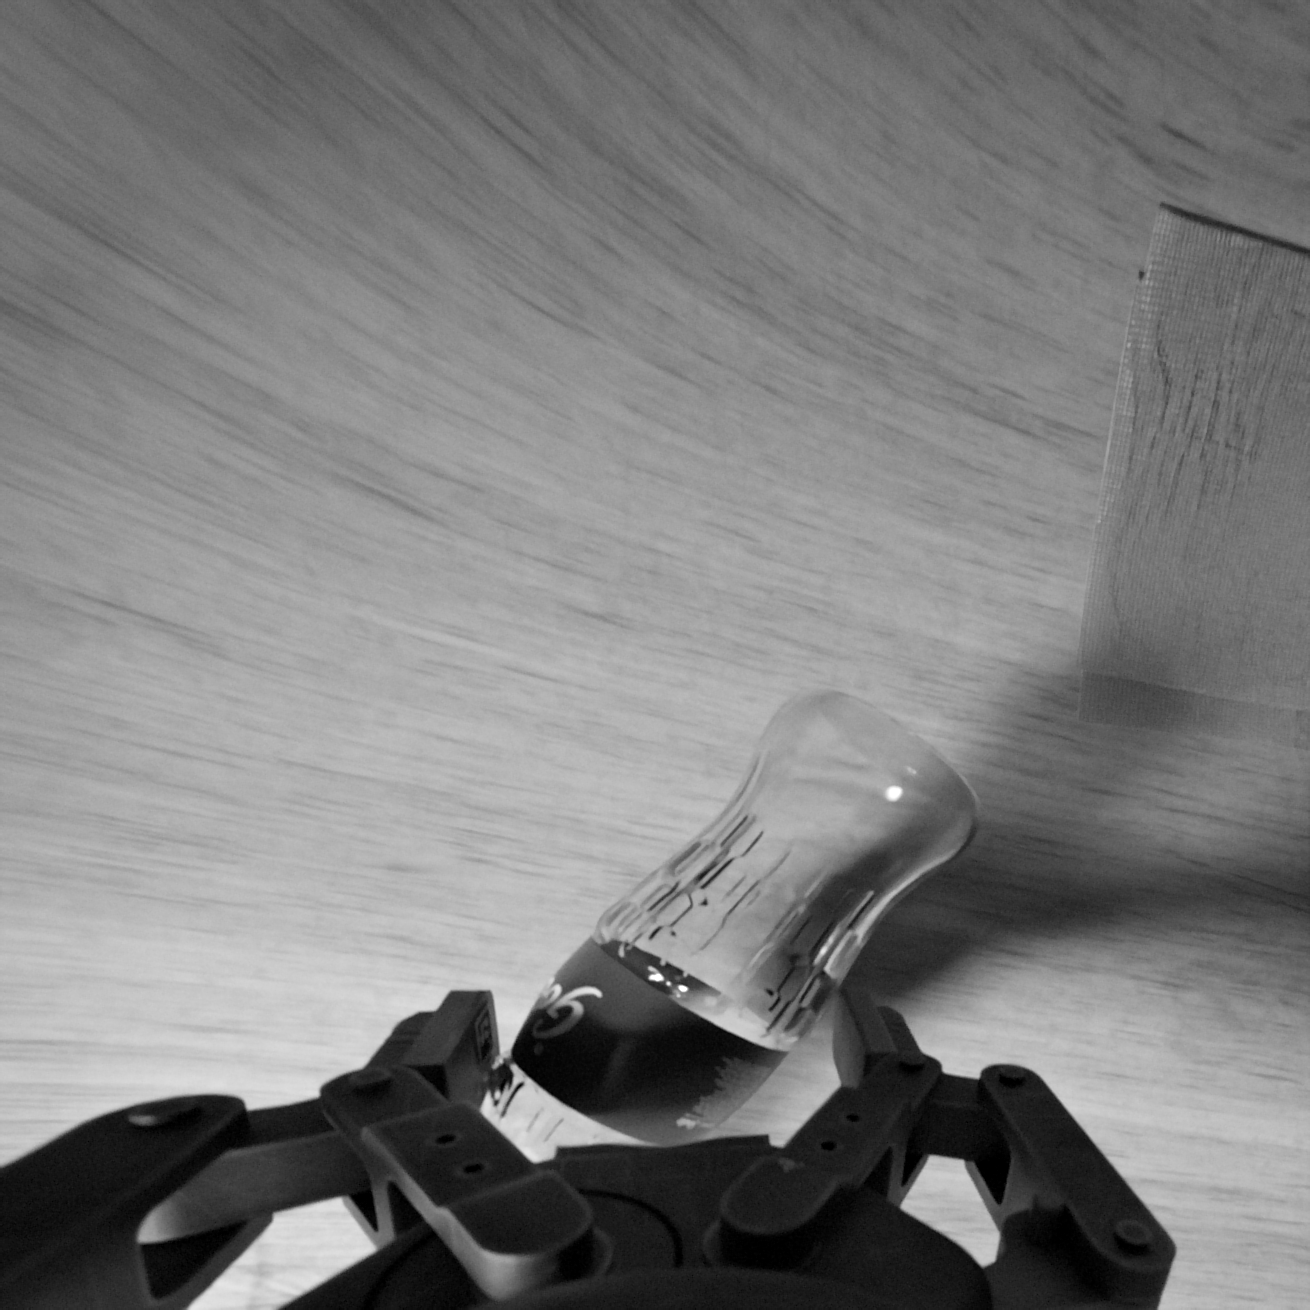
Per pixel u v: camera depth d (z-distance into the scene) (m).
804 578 0.255
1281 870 0.290
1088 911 0.275
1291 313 0.282
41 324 0.224
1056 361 0.272
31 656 0.220
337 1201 0.229
